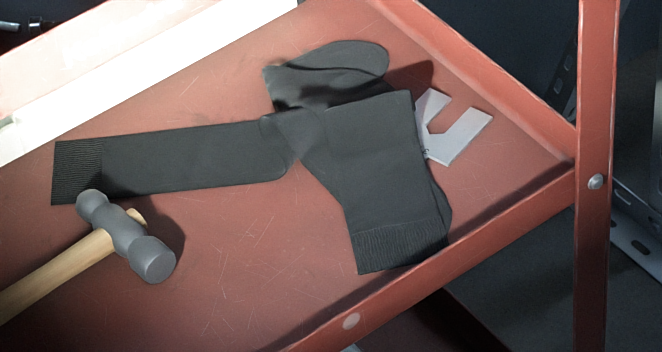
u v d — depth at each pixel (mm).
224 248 1276
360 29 1428
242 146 1344
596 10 1148
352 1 1453
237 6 1411
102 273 1269
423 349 1628
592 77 1190
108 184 1328
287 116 1315
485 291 1832
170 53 1395
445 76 1381
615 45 1185
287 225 1286
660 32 1670
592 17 1149
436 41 1394
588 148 1238
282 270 1256
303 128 1320
